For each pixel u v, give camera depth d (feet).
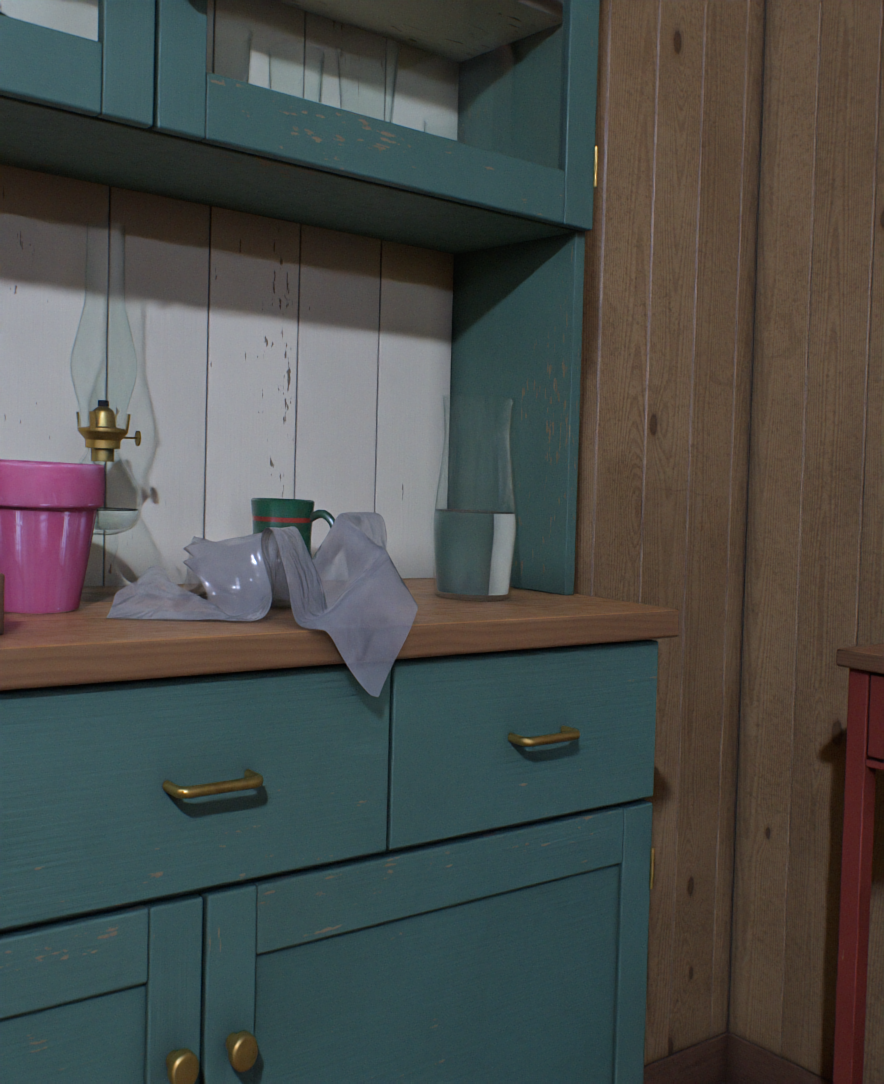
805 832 7.771
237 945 3.952
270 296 5.578
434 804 4.462
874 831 7.380
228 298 5.440
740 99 7.887
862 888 6.051
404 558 6.152
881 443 7.336
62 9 4.897
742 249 7.976
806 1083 7.735
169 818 3.773
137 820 3.704
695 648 7.859
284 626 4.082
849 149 7.504
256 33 5.467
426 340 6.176
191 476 5.365
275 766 4.013
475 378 6.137
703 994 8.087
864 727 6.009
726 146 7.818
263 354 5.569
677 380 7.618
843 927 6.107
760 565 8.046
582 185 5.485
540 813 4.818
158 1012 3.780
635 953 5.229
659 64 7.370
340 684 4.165
